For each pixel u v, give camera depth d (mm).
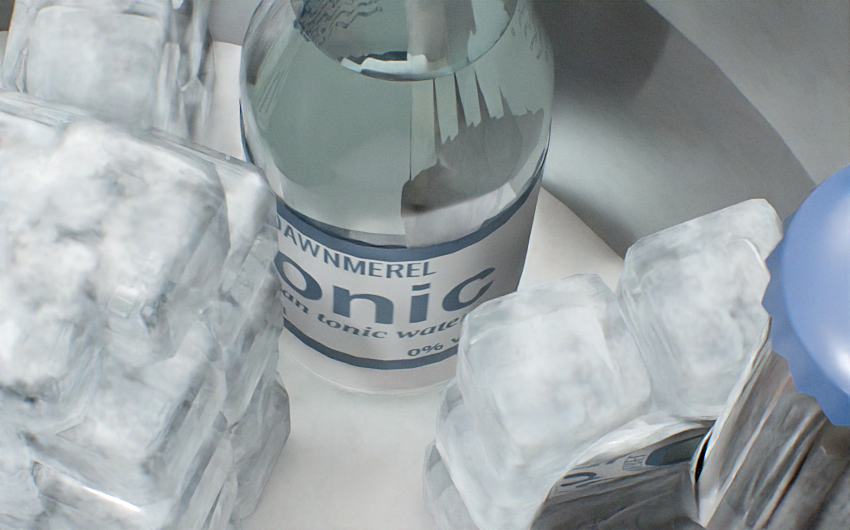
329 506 411
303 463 415
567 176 434
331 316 385
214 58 454
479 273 373
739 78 368
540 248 437
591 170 425
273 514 410
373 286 367
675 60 381
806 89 351
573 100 414
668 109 391
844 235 185
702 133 386
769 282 189
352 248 355
